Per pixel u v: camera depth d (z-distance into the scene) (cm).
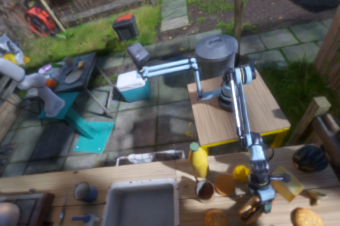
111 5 419.2
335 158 74.6
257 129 94.9
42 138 254.6
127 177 93.5
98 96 281.0
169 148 196.9
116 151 211.0
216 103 111.6
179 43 316.4
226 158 87.2
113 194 92.4
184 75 262.5
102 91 286.2
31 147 248.9
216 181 79.9
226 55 182.8
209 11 358.9
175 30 347.7
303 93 192.7
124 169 96.7
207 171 80.4
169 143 201.0
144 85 232.4
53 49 400.2
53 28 468.5
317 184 71.8
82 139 233.0
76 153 223.3
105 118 248.1
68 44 425.6
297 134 102.2
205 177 84.2
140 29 366.0
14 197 92.5
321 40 240.1
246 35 285.7
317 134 84.9
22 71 142.3
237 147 179.4
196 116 109.3
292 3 310.4
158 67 87.2
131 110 245.5
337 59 155.3
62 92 196.3
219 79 123.2
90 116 258.3
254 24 298.5
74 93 186.3
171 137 204.8
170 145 198.8
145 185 89.3
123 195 100.4
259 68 235.8
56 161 223.2
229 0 371.1
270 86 209.2
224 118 103.8
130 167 96.6
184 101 232.5
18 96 315.8
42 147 243.8
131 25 319.7
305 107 176.9
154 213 91.1
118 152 209.5
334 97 176.8
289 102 189.6
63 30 453.2
